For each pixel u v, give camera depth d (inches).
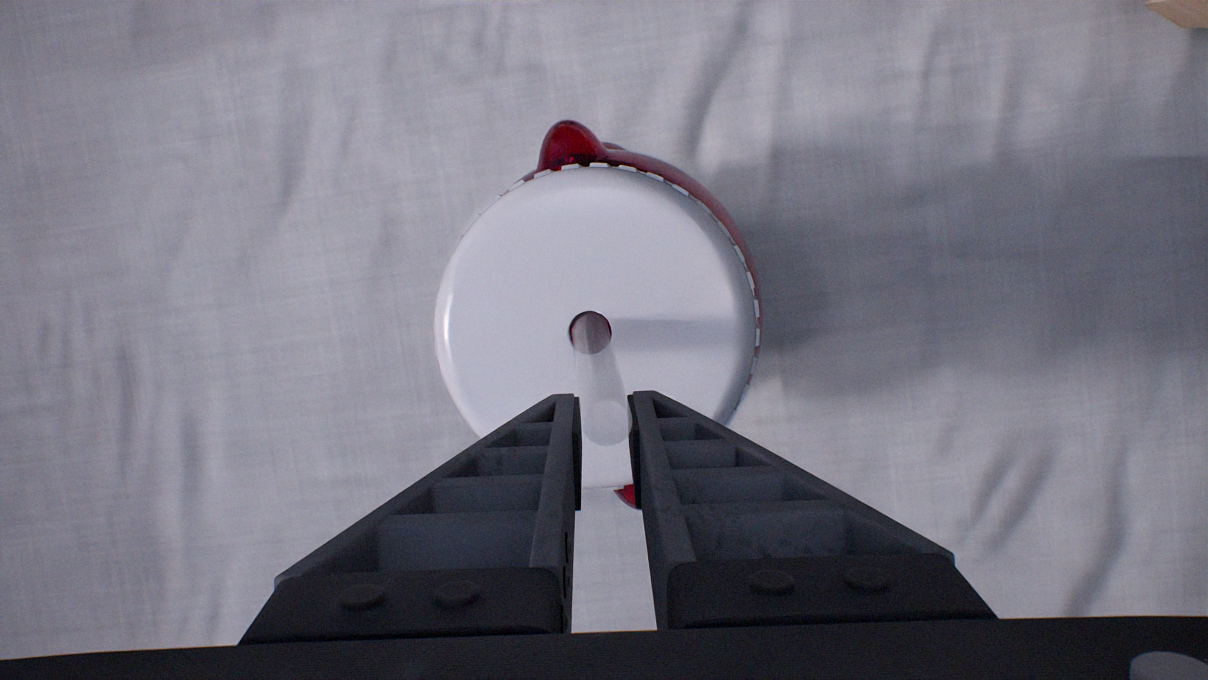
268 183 15.51
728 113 14.56
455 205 15.20
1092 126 13.99
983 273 14.39
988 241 14.33
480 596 3.66
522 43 14.80
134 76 15.58
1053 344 14.38
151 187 15.75
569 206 8.24
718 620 3.43
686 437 6.21
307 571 3.95
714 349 8.22
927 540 4.01
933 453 14.76
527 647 3.00
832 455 14.95
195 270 15.82
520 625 3.44
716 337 8.21
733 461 5.63
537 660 2.92
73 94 15.73
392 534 4.49
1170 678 2.63
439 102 15.05
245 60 15.34
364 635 3.44
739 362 8.24
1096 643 2.90
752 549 4.50
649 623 15.58
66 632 16.82
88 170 15.84
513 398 8.47
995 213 14.28
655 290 8.21
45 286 16.16
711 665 2.85
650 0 14.51
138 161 15.73
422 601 3.64
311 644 3.07
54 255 16.08
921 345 14.61
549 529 4.32
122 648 16.73
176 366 16.04
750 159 14.60
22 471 16.58
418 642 3.05
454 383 8.55
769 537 4.49
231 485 16.16
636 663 2.88
